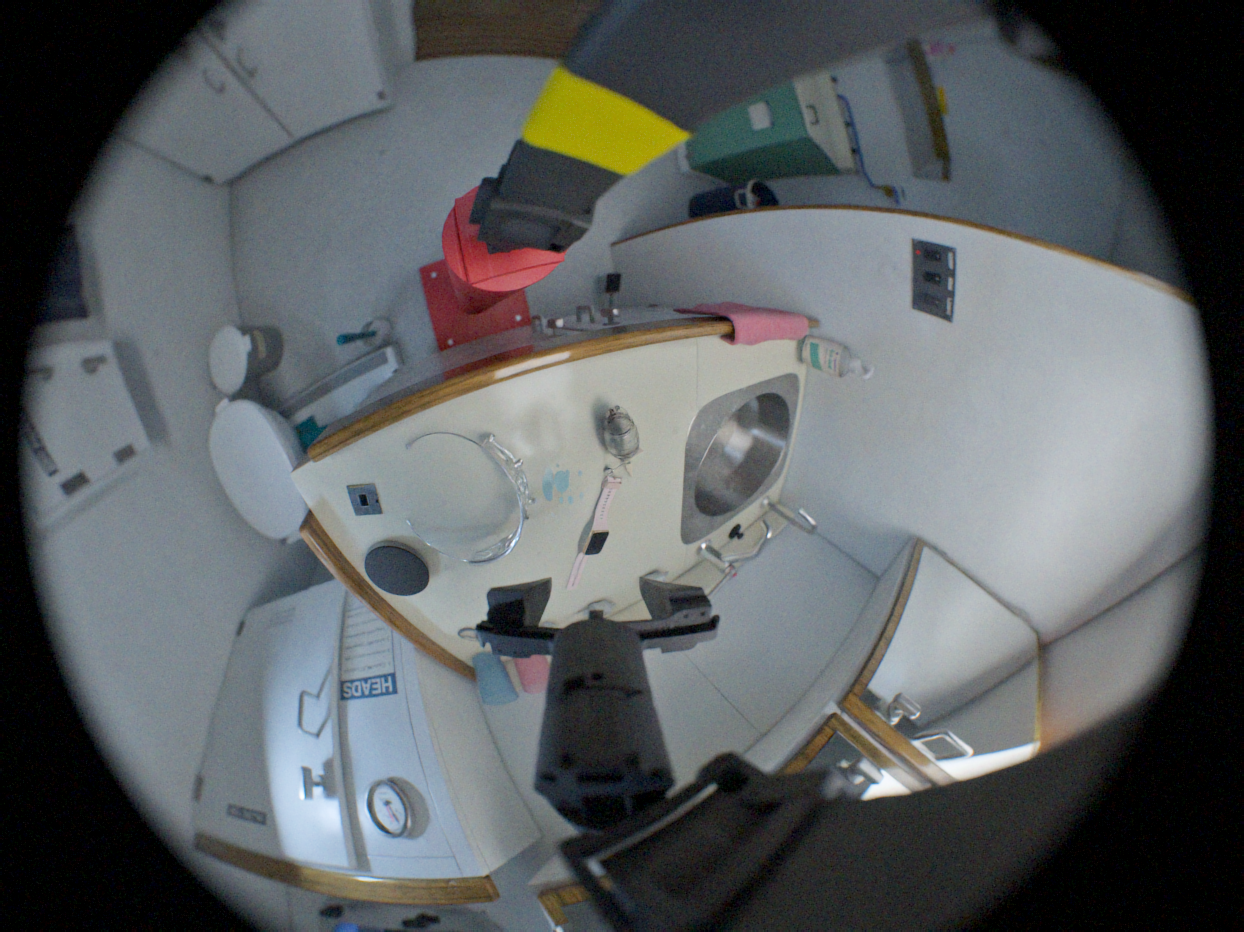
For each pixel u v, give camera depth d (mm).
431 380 214
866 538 476
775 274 493
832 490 558
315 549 157
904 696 105
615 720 73
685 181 947
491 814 104
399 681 219
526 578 362
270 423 282
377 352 650
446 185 541
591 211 120
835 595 456
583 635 133
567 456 316
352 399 648
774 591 520
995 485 147
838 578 491
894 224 189
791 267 447
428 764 122
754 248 502
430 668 282
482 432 254
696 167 836
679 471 427
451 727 213
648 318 532
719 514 567
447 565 288
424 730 165
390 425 200
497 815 108
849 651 278
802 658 362
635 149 60
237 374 216
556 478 320
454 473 254
